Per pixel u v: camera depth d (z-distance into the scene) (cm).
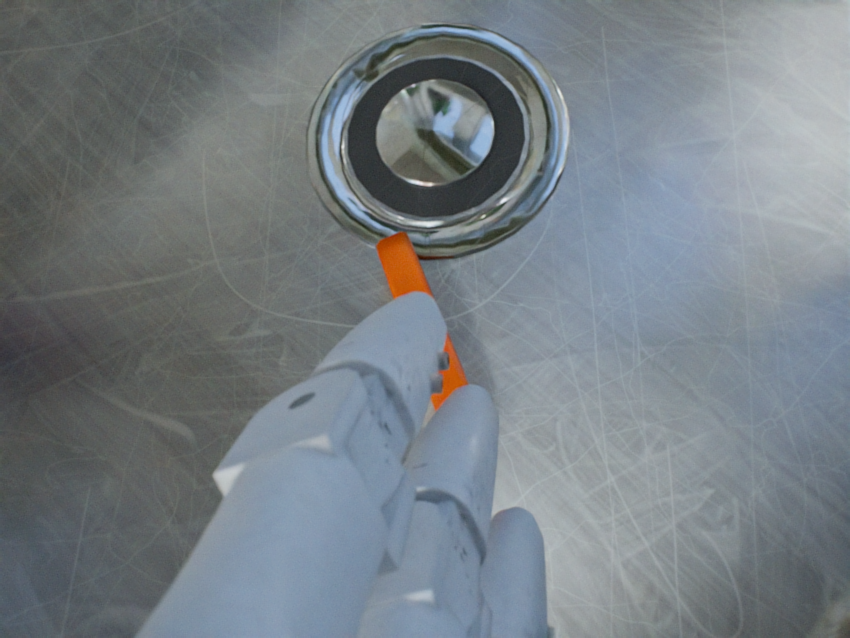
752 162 20.6
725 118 21.1
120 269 22.2
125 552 19.6
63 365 21.4
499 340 20.0
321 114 22.7
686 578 17.7
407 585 6.2
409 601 6.1
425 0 23.7
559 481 18.7
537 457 19.0
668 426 18.8
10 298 22.3
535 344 19.9
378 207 21.7
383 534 5.4
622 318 19.8
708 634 17.3
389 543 5.5
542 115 21.8
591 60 22.3
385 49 23.2
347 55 23.4
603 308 19.9
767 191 20.3
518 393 19.5
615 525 18.2
